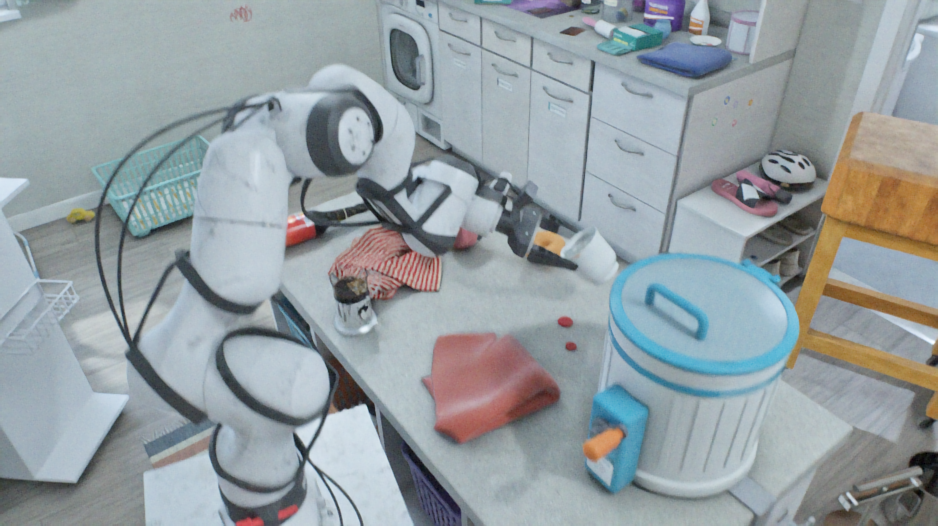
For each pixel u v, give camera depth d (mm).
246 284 791
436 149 3967
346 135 827
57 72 3139
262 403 772
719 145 2611
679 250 2692
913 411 2324
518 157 3317
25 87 3090
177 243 3246
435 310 1400
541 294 1435
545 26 2862
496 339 1301
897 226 1934
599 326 1351
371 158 1014
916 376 2174
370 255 1490
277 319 1798
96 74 3243
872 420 2298
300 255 1566
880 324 2683
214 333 820
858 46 2420
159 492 1100
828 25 2480
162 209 3266
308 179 980
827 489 2086
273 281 819
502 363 1227
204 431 2318
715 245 2530
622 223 2880
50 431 2163
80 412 2311
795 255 2815
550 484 1060
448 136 3785
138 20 3238
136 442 2290
